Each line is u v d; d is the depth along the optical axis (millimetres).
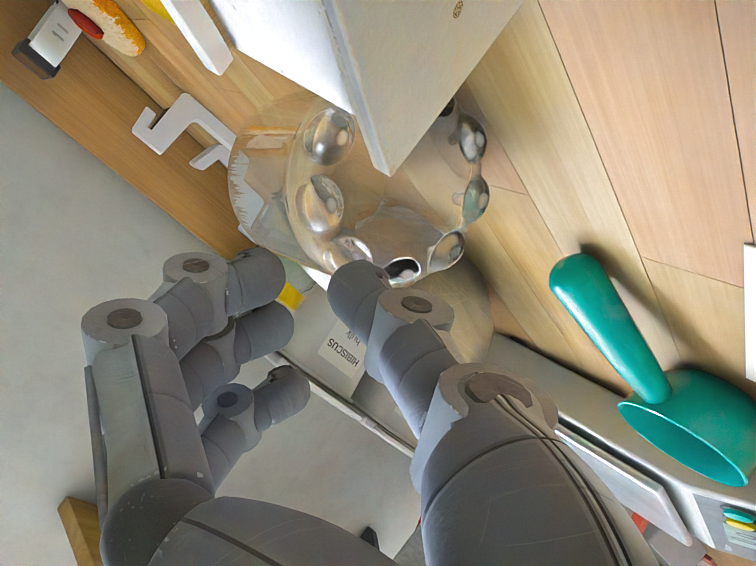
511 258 319
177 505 86
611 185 197
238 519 80
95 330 117
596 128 176
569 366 435
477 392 106
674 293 234
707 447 306
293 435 931
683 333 260
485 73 189
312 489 1011
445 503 86
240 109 414
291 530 78
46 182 592
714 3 118
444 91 124
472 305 355
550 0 145
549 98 179
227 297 144
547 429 97
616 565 70
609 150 182
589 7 139
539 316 377
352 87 102
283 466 949
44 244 616
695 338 256
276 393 172
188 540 78
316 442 966
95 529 727
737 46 123
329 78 126
